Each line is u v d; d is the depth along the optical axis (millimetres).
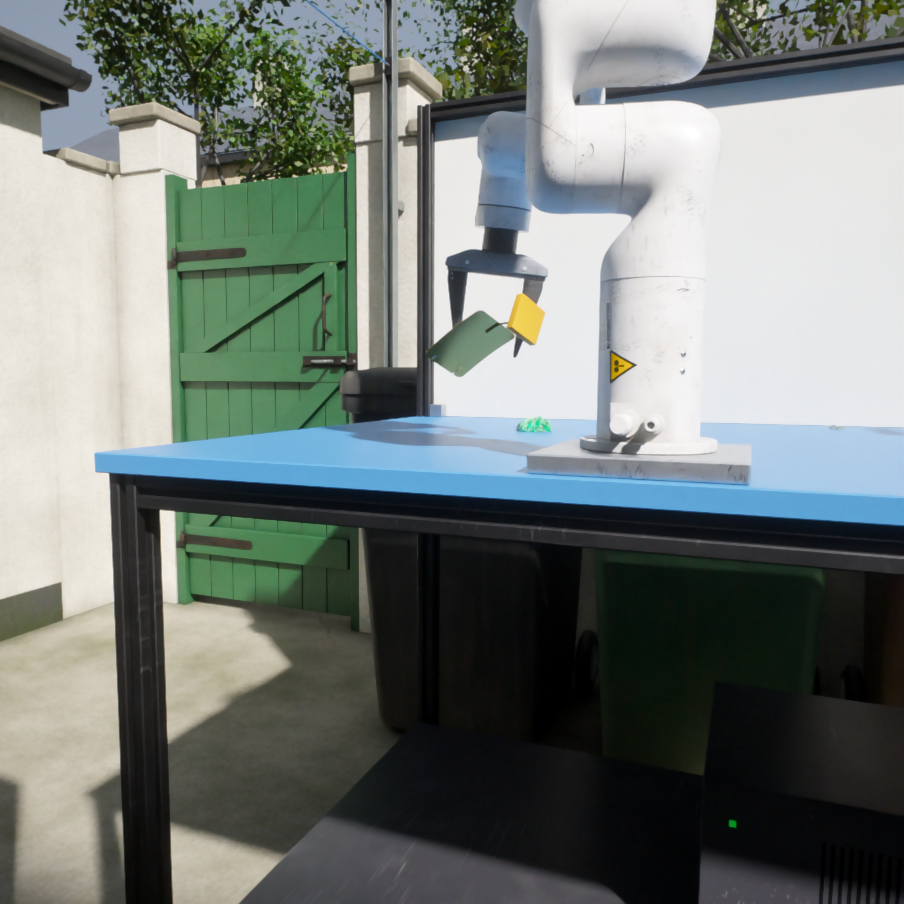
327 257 2893
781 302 1389
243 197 3045
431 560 1649
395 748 1571
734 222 1407
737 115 1389
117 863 1556
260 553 3138
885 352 1334
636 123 649
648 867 1192
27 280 2898
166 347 3219
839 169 1336
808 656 1659
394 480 705
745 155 1390
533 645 1925
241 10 6120
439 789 1415
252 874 1524
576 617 2368
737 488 593
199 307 3178
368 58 6452
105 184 3217
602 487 632
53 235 2994
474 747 1577
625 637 1810
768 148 1375
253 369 3070
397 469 703
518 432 1180
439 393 1659
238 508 787
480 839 1262
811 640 1652
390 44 2646
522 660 1928
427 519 707
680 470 619
